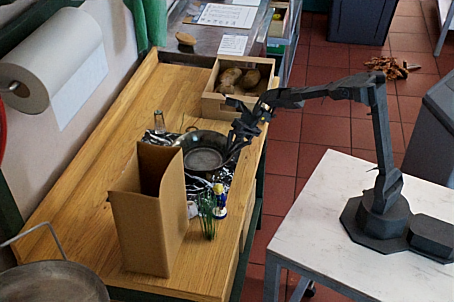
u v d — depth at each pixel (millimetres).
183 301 1228
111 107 1580
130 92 1695
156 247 1096
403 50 3761
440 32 3588
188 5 2303
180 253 1216
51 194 1279
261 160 2078
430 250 1261
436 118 2096
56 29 1043
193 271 1175
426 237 1245
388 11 3610
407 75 3427
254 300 2092
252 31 2105
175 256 1204
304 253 1267
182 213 1218
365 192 1325
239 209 1329
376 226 1275
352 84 1140
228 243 1239
